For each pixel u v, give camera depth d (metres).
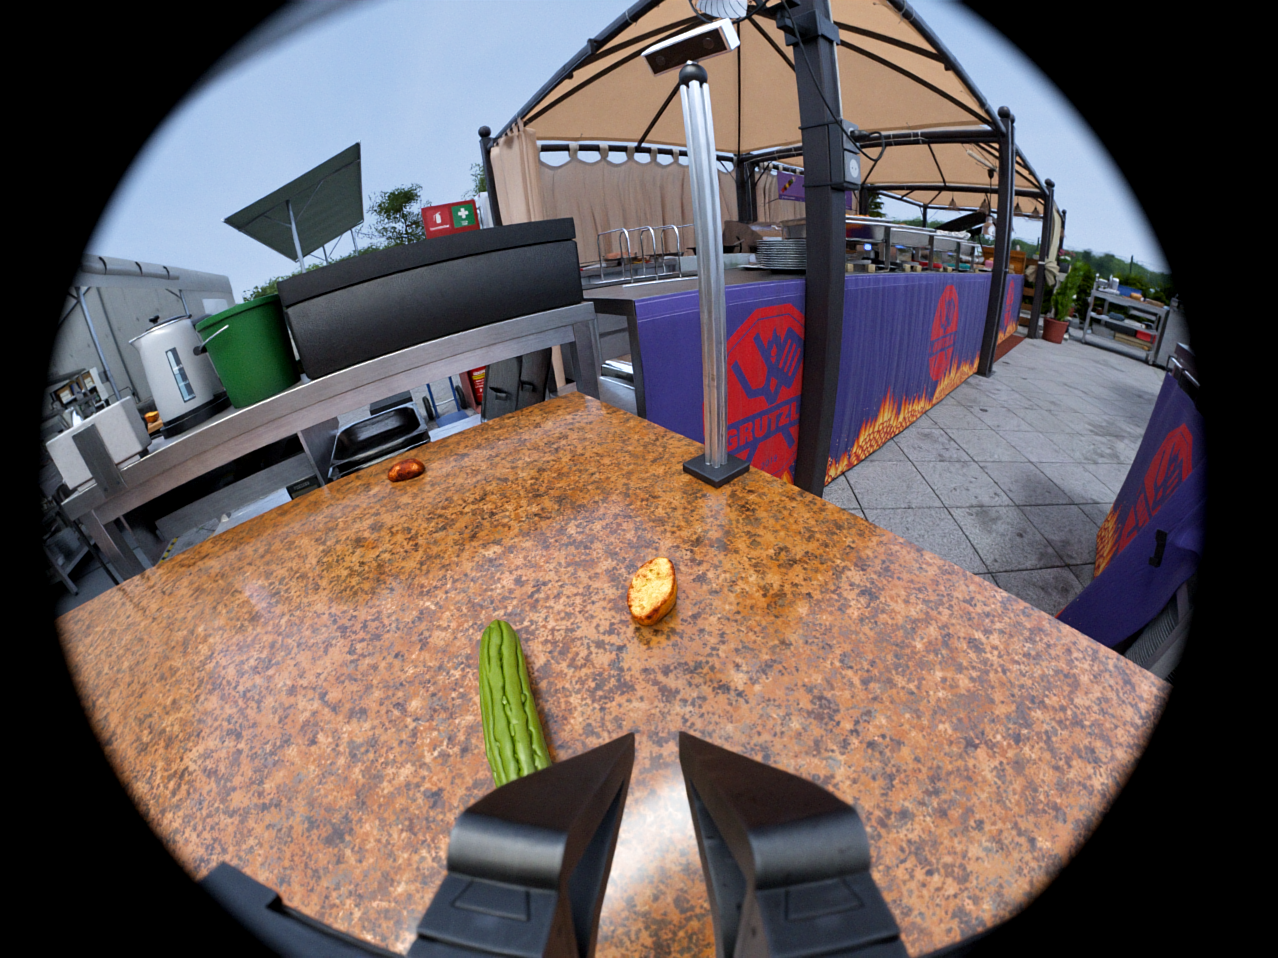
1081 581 0.921
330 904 0.129
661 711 0.245
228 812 0.162
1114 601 0.553
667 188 3.685
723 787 0.068
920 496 1.499
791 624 0.290
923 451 1.802
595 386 0.950
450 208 2.556
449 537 0.439
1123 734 0.130
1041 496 1.339
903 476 1.640
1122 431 1.687
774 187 4.385
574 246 0.783
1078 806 0.113
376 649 0.305
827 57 0.675
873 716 0.212
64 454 0.334
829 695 0.233
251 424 0.556
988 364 2.676
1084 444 1.631
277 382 0.588
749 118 3.053
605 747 0.100
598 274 2.843
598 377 1.576
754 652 0.274
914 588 0.294
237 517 0.960
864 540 0.355
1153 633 0.429
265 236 3.477
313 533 0.476
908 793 0.165
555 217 3.304
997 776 0.152
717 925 0.057
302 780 0.196
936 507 1.426
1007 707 0.185
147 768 0.170
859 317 1.310
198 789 0.170
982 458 1.672
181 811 0.151
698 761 0.087
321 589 0.376
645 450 0.564
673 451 0.553
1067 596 0.896
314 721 0.240
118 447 0.405
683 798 0.193
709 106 0.285
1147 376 2.630
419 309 0.671
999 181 1.915
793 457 1.368
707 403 0.448
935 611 0.269
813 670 0.252
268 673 0.276
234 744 0.210
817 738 0.210
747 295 0.969
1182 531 0.364
